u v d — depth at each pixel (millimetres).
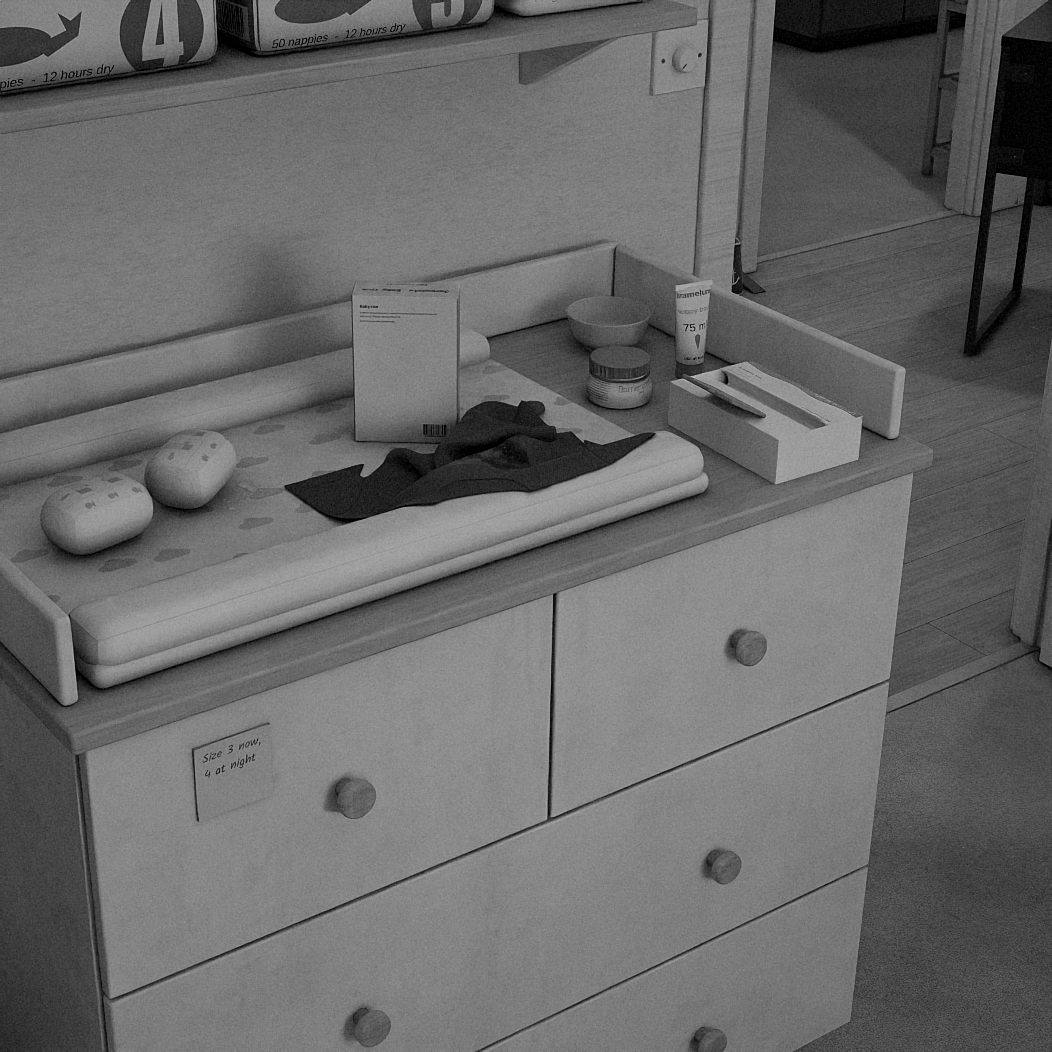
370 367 2092
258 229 2269
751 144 5215
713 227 2671
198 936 1846
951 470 4291
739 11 2555
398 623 1838
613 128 2522
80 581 1844
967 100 5750
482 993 2116
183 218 2206
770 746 2251
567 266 2507
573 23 2163
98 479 1900
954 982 2786
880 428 2228
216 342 2242
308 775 1851
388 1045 2059
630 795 2138
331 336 2333
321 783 1865
